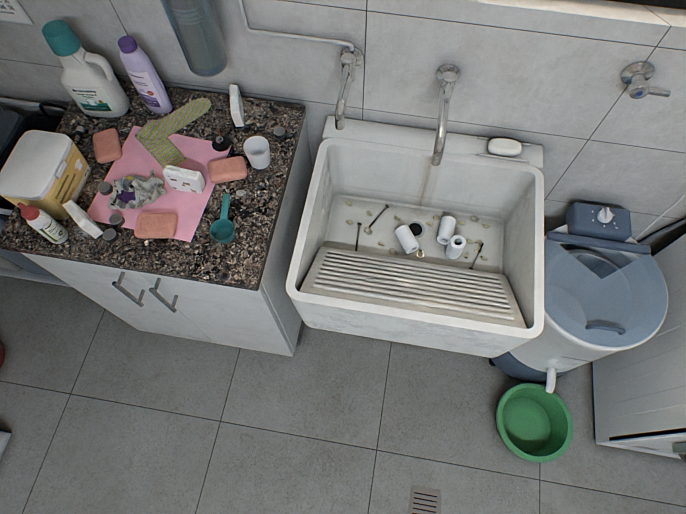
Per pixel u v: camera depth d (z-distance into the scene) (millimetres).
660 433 1385
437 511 1671
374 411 1811
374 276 1222
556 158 1326
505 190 1330
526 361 1649
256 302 1220
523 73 1082
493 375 1870
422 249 1412
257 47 1145
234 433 1774
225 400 1824
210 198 1156
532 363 1633
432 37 1036
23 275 1912
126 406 1812
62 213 1102
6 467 1721
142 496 1685
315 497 1687
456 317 1089
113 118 1257
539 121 1209
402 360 1893
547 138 1260
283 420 1795
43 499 1679
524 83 1107
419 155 1263
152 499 1681
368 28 1043
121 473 1715
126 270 1160
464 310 1114
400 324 1133
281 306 1410
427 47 1062
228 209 1144
